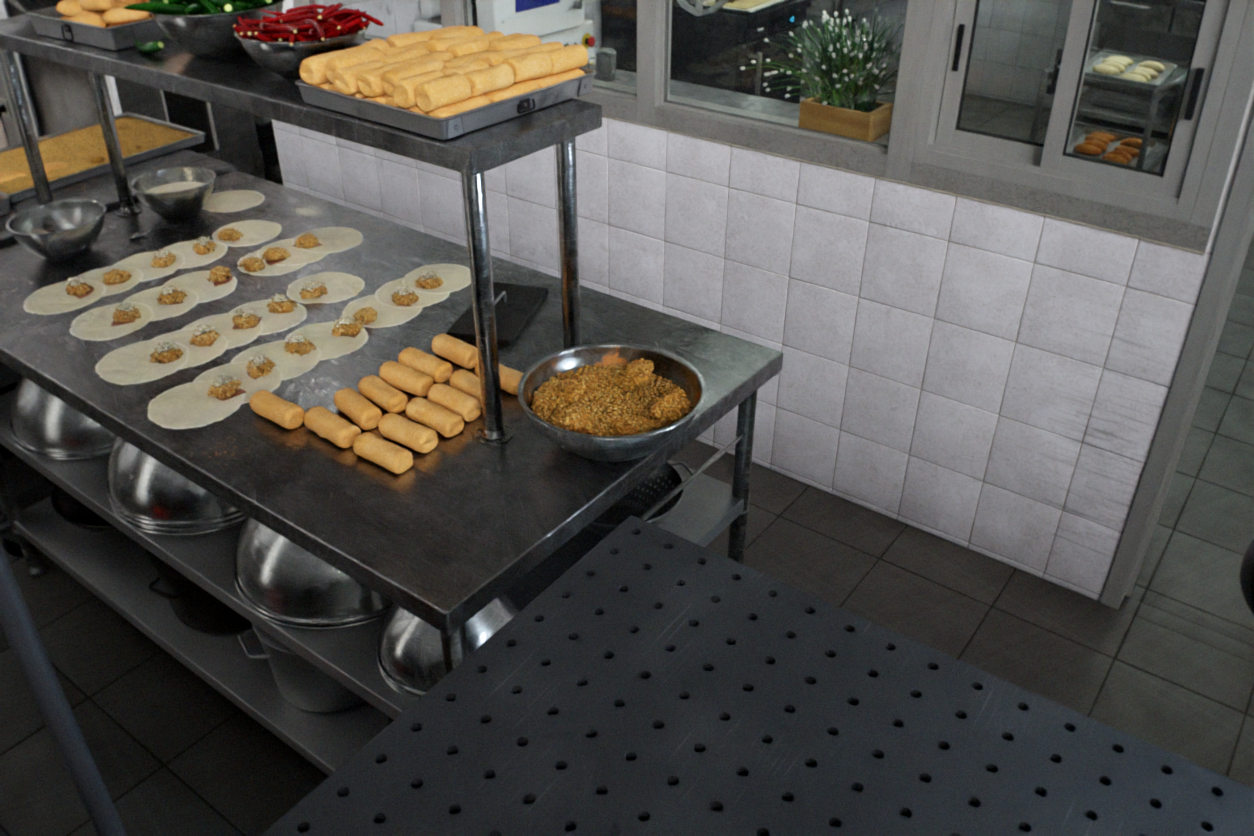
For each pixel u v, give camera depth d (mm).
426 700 1105
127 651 2370
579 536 1956
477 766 1032
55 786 2043
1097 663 2356
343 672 1662
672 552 1314
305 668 1910
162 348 1846
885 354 2598
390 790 1007
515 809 990
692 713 1091
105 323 1987
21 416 2169
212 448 1626
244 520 1991
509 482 1553
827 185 2490
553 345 1924
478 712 1091
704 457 3054
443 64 1495
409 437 1606
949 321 2452
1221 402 3342
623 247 2974
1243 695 2265
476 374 1799
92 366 1846
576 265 1735
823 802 998
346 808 989
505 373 1763
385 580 1370
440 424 1644
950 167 2284
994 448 2528
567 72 1603
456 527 1460
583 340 1941
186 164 2741
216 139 4443
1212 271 2039
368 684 1640
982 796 1004
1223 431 3193
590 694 1113
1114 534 2432
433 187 3360
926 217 2372
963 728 1076
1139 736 2173
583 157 2917
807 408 2824
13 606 625
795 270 2651
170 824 1978
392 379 1770
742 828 973
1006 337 2382
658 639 1183
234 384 1764
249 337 1939
